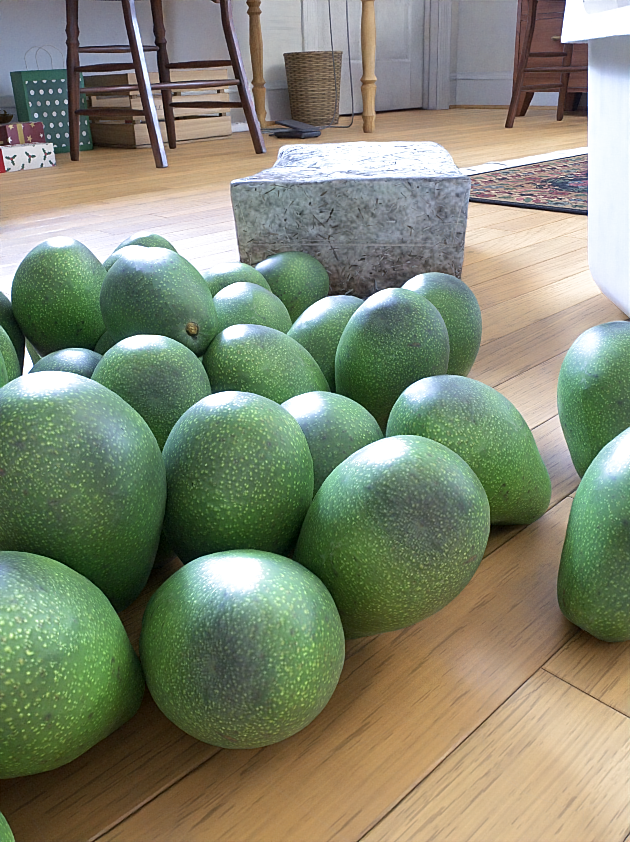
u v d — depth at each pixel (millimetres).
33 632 199
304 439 291
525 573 337
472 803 233
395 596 250
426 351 400
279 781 243
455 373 465
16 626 197
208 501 270
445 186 638
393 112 3833
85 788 242
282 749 254
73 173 1853
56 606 209
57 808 236
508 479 328
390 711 268
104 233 1112
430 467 249
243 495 270
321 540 261
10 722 194
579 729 257
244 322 489
